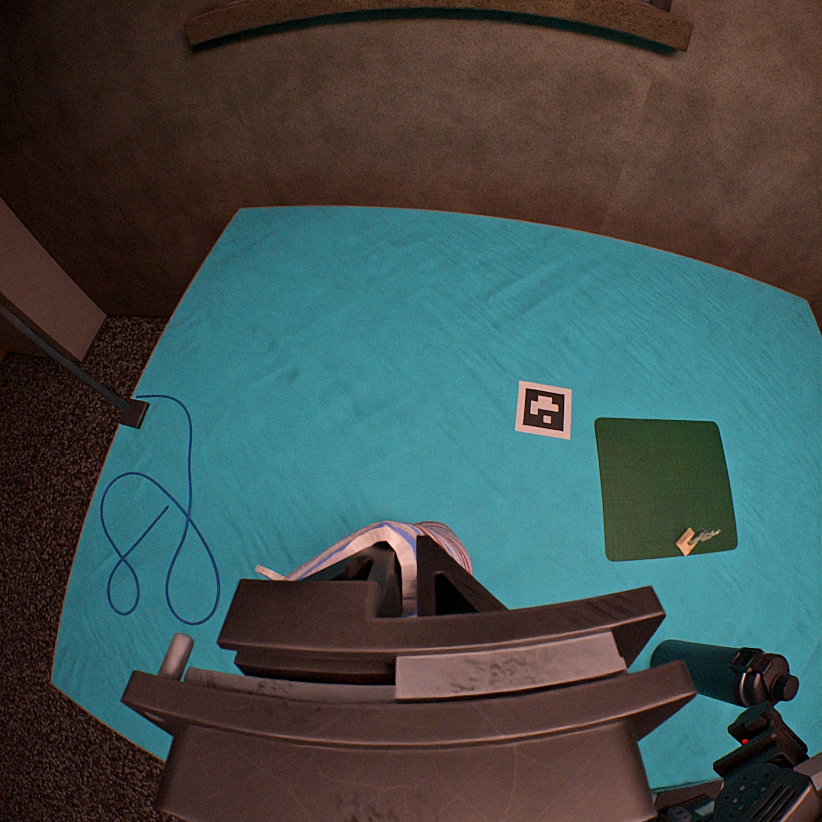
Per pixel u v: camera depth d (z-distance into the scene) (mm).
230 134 856
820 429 587
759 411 622
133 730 443
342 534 592
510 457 628
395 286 800
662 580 517
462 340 731
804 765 114
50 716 962
